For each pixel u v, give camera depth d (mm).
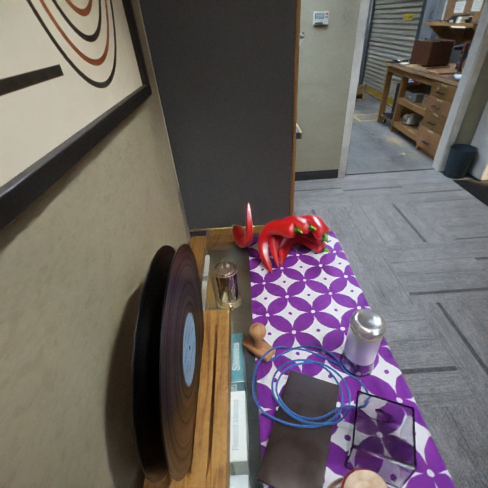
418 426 470
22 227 250
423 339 1666
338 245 847
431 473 423
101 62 399
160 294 384
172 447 314
